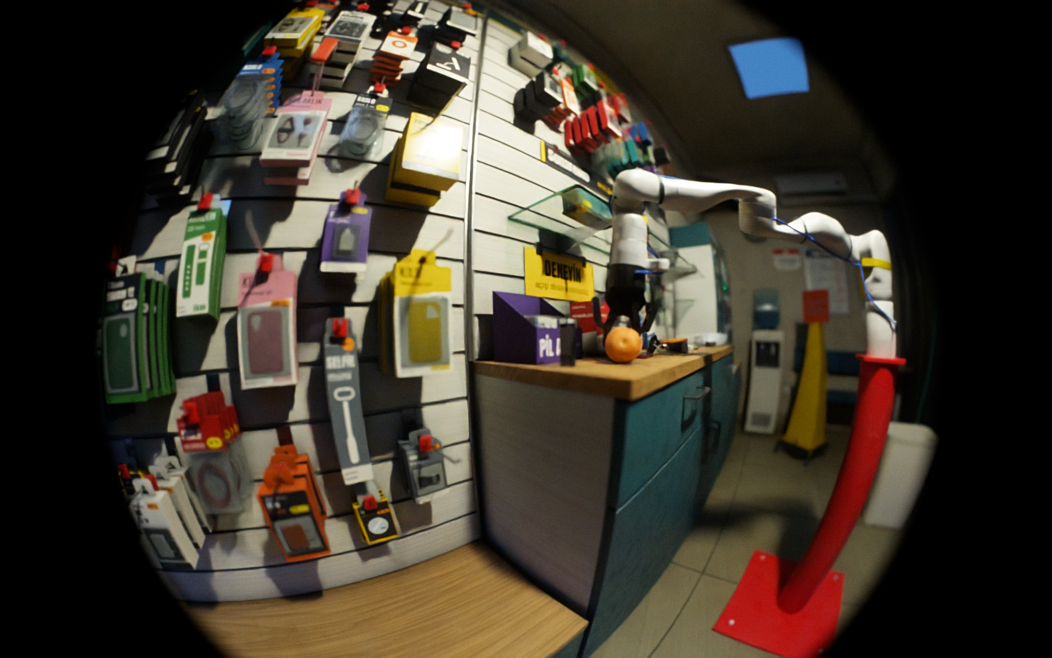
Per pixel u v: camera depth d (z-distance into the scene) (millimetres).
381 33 297
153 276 134
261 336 270
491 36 511
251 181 250
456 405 565
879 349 268
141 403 134
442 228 518
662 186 413
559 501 418
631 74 1109
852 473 304
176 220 158
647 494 408
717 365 775
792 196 1458
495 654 273
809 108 648
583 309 718
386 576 437
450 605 385
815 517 682
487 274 609
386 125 396
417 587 422
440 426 541
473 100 516
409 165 342
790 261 1721
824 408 1182
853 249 306
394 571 458
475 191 560
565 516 408
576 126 717
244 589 212
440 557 531
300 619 238
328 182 351
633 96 1276
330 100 230
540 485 452
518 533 516
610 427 340
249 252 284
